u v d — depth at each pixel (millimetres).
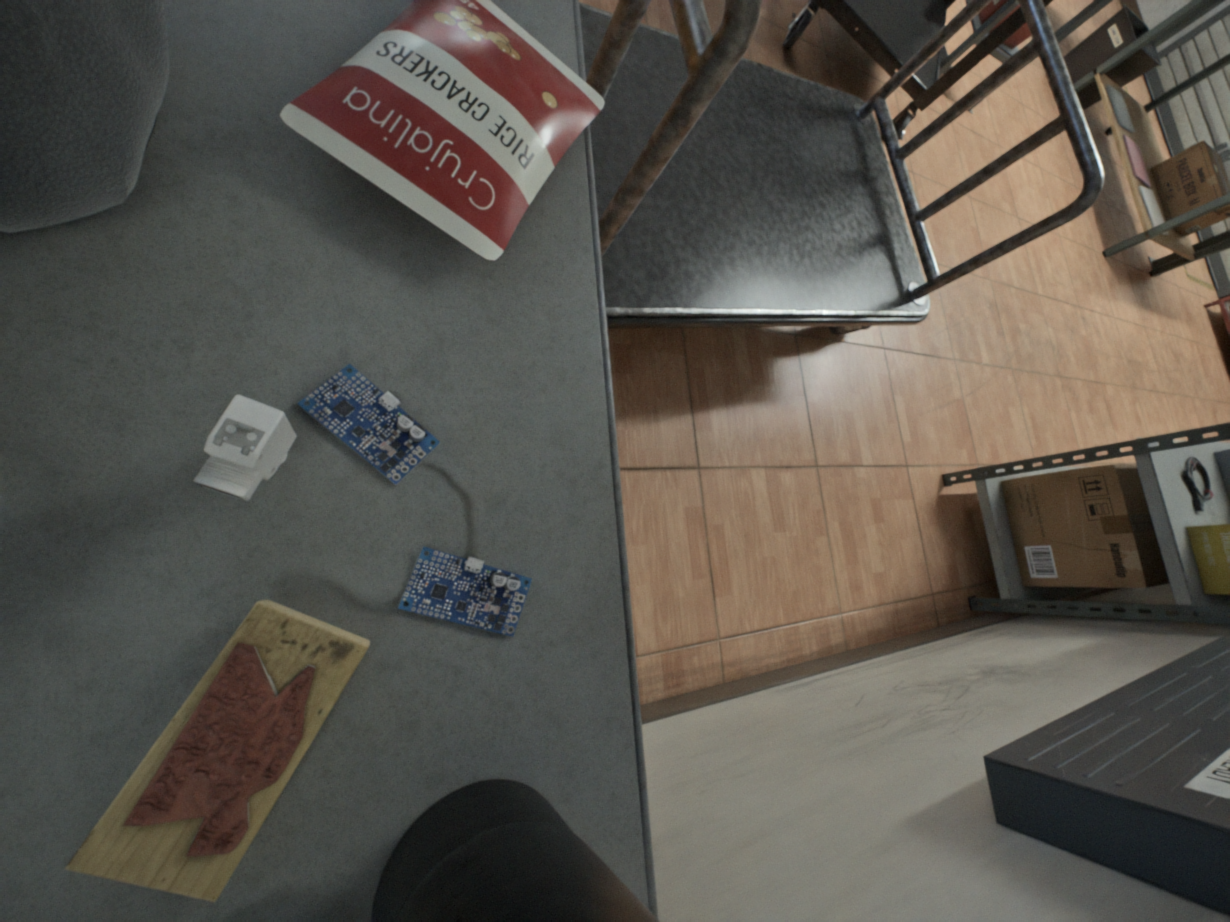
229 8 242
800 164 1196
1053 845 483
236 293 218
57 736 168
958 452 1758
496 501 251
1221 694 641
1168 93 3068
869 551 1445
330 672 190
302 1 259
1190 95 3914
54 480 180
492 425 258
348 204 248
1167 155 3973
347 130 236
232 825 167
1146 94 4074
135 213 208
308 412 220
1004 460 1888
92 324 194
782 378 1429
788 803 610
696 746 810
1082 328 2484
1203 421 3030
